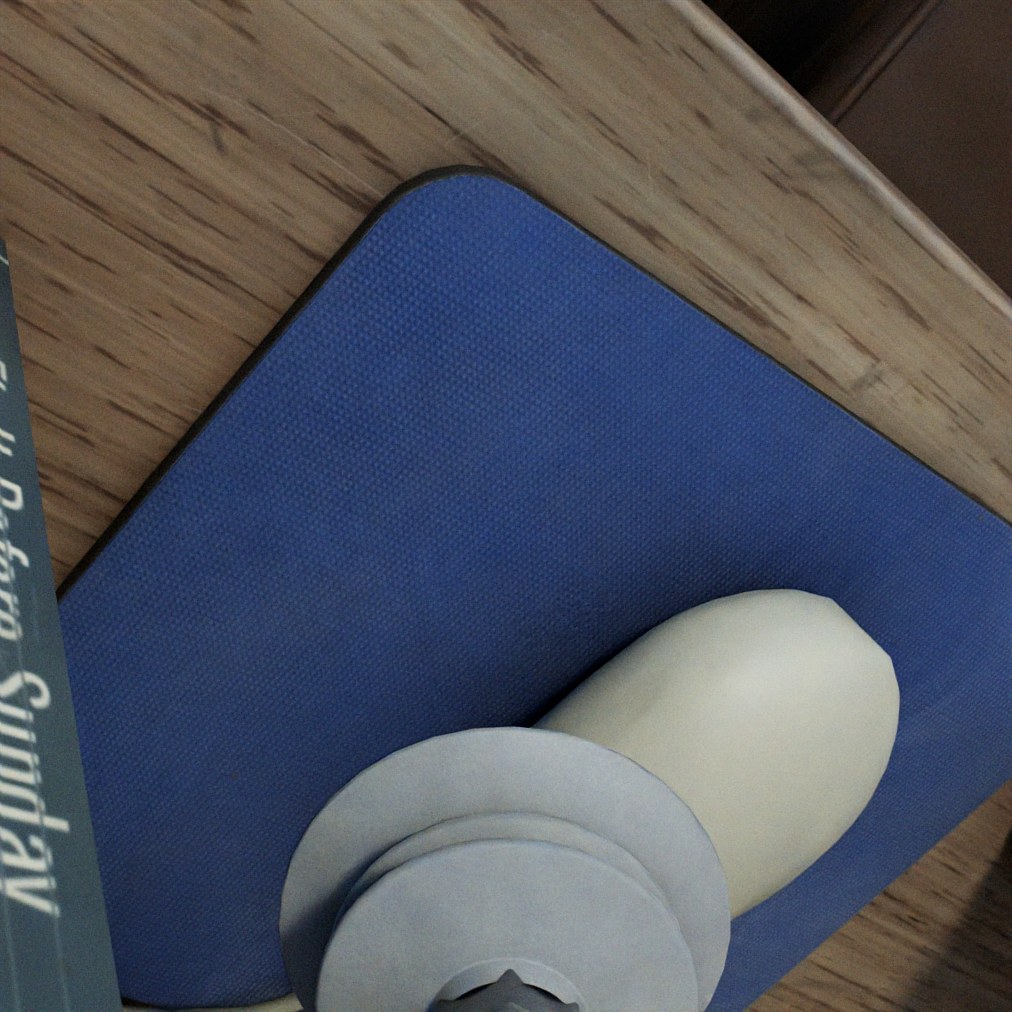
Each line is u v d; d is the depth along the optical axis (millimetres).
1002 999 442
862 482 306
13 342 215
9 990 134
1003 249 673
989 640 343
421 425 271
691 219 267
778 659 288
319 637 292
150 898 319
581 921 161
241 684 293
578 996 162
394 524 281
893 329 292
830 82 623
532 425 277
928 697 348
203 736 298
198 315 252
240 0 225
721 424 288
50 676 171
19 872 146
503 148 250
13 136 228
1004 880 406
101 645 279
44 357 249
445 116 244
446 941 161
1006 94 629
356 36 233
